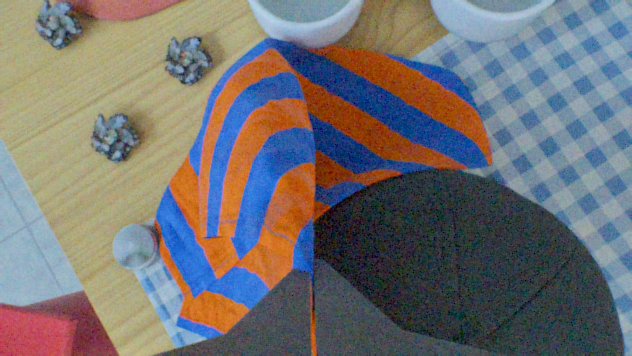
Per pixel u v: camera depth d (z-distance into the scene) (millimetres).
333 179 293
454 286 189
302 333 90
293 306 102
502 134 308
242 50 321
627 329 292
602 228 299
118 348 302
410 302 188
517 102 310
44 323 337
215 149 203
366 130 300
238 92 219
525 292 191
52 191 315
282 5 316
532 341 185
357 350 84
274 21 265
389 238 200
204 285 282
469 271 191
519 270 195
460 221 201
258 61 248
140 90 321
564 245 210
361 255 200
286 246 129
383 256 197
